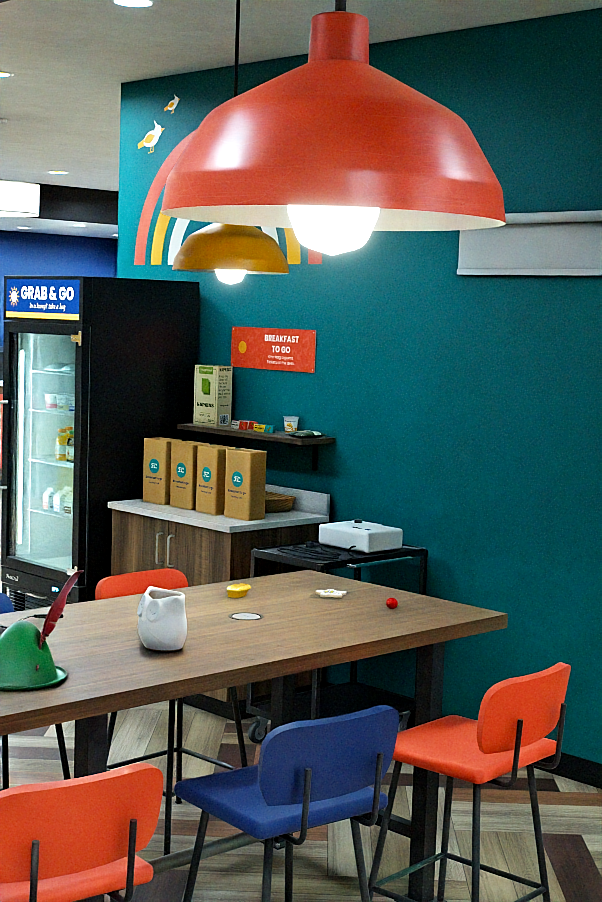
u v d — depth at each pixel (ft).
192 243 12.960
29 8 18.824
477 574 19.496
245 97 4.250
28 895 9.218
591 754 18.249
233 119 4.190
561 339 18.304
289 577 15.966
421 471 20.158
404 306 20.254
